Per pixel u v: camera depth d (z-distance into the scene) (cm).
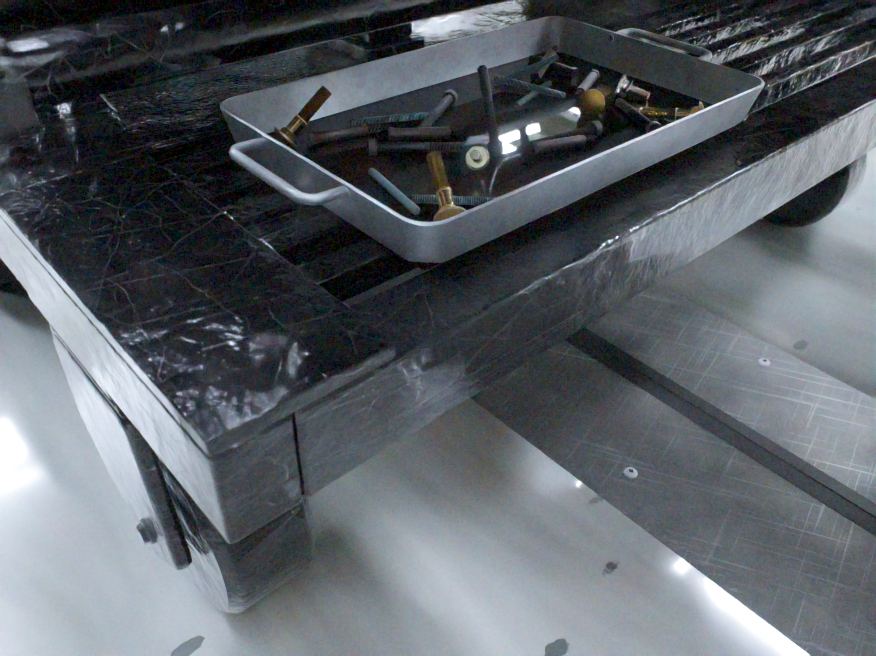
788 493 84.3
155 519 60.6
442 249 48.3
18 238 53.2
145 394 42.3
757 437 90.9
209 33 49.3
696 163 65.6
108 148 61.8
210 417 37.9
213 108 69.0
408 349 44.5
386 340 43.1
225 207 57.7
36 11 61.9
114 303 45.1
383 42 80.4
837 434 91.9
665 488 84.4
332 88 67.0
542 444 89.3
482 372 51.1
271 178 50.5
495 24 92.1
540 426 91.5
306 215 57.2
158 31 47.4
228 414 38.1
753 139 70.1
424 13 60.7
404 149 61.2
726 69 70.7
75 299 46.4
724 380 99.2
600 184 57.7
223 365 41.0
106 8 65.3
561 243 54.4
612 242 55.0
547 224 56.5
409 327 46.1
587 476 85.6
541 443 89.5
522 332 52.2
